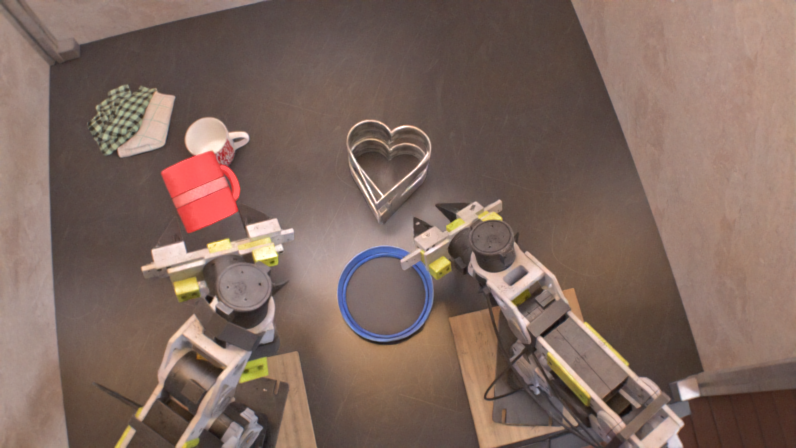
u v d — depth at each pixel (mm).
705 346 1089
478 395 1083
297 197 1203
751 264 900
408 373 1104
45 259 1130
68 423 1061
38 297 1072
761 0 742
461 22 1334
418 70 1294
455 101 1273
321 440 1065
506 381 1082
